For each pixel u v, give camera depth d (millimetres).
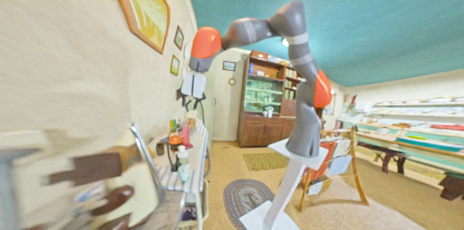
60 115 268
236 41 417
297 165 591
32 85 250
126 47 380
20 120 246
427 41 1500
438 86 2503
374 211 1031
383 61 1796
